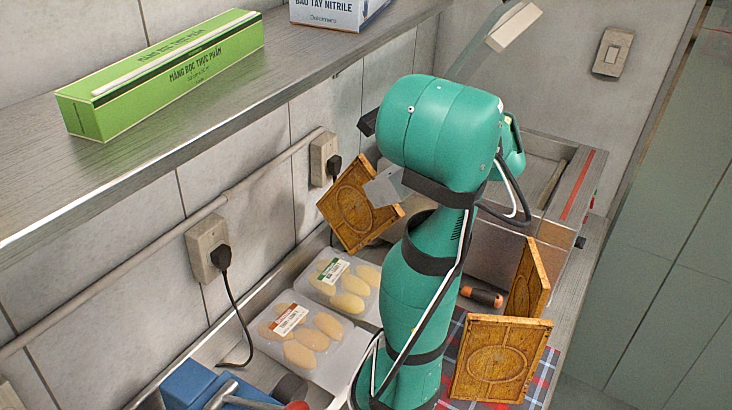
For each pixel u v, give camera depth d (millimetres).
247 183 987
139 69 543
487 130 440
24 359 708
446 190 468
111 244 772
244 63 699
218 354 1095
